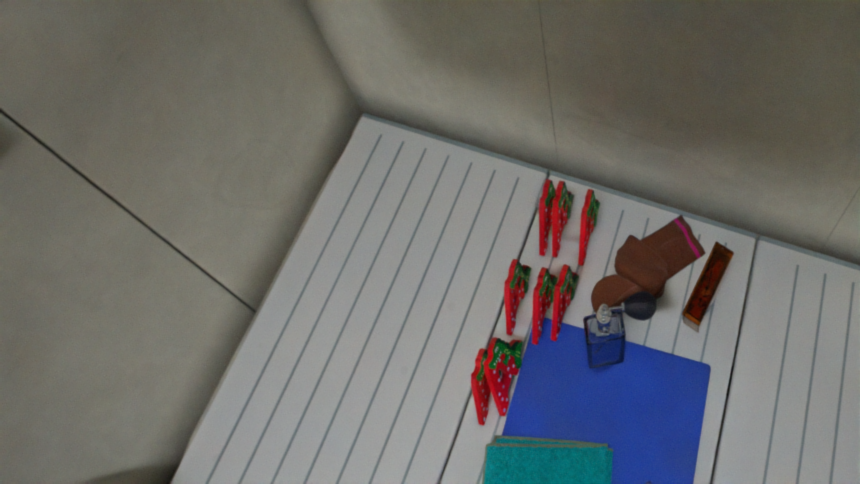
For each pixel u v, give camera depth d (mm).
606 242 812
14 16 457
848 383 733
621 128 747
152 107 585
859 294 778
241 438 716
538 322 727
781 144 674
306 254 811
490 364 664
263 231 775
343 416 724
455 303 780
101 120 540
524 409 722
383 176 858
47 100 493
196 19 610
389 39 758
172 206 633
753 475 692
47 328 535
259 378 743
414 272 798
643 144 758
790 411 720
